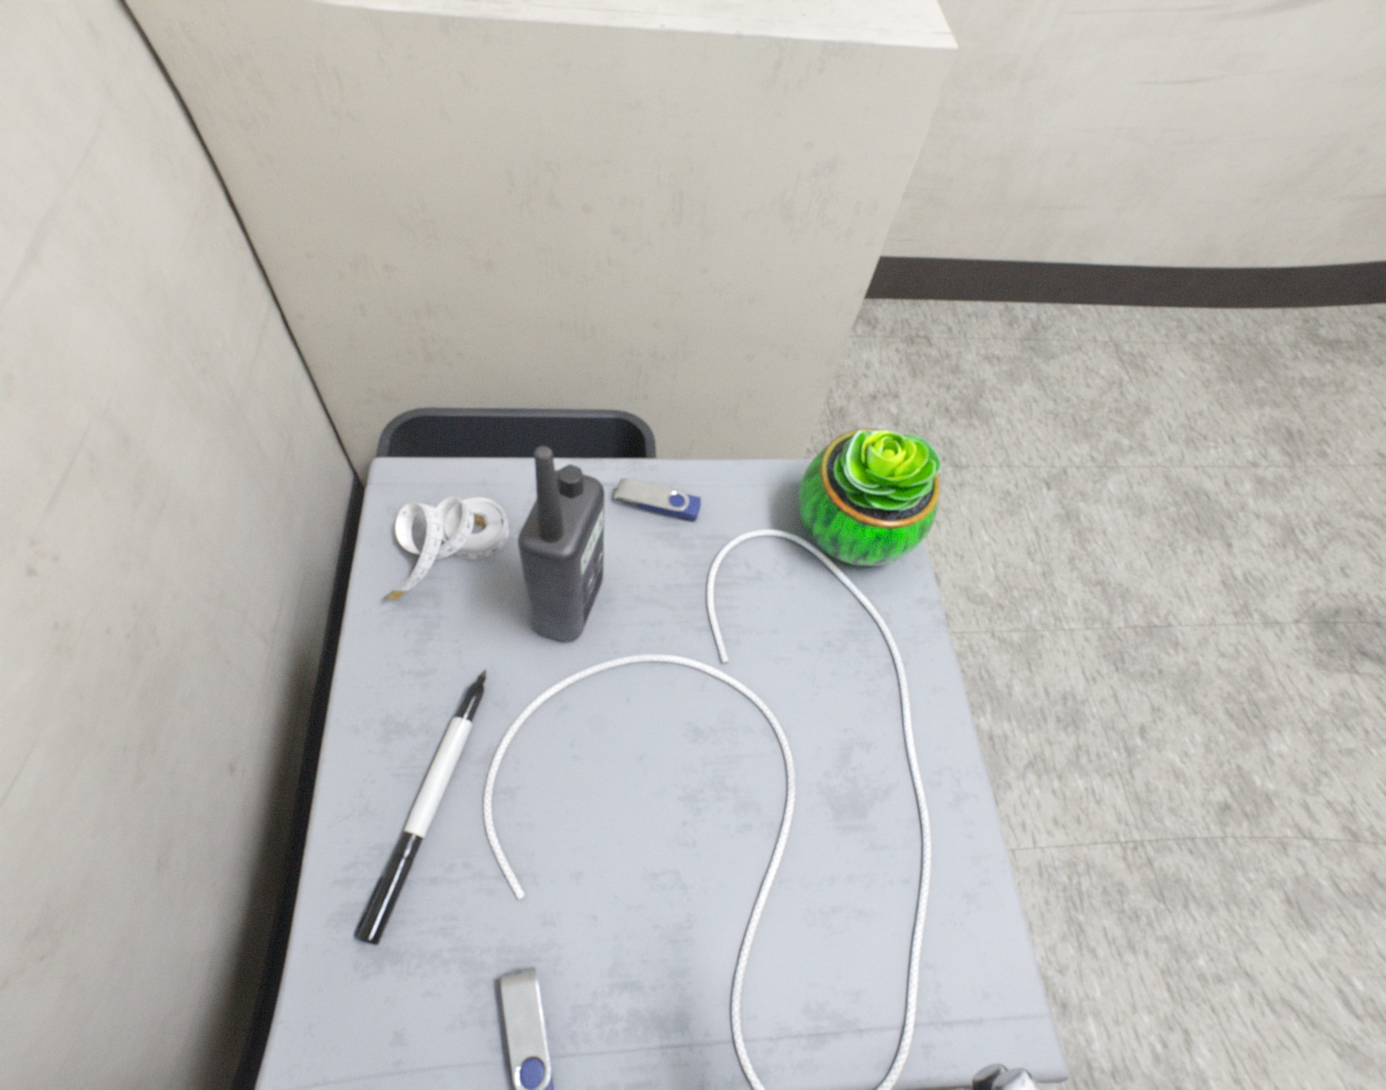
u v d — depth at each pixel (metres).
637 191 0.717
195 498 0.640
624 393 0.954
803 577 0.535
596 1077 0.376
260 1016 0.748
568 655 0.489
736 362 0.921
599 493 0.420
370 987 0.386
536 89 0.630
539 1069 0.366
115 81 0.559
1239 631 1.190
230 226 0.707
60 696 0.480
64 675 0.483
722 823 0.444
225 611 0.691
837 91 0.648
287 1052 0.371
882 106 0.662
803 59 0.623
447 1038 0.378
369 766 0.442
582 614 0.470
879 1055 0.391
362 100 0.627
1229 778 1.063
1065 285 1.515
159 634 0.584
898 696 0.495
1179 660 1.153
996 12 1.078
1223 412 1.439
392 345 0.861
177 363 0.614
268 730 0.779
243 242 0.734
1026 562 1.220
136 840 0.556
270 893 0.777
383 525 0.525
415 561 0.513
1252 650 1.174
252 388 0.752
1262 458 1.386
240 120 0.635
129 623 0.547
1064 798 1.027
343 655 0.475
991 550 1.226
